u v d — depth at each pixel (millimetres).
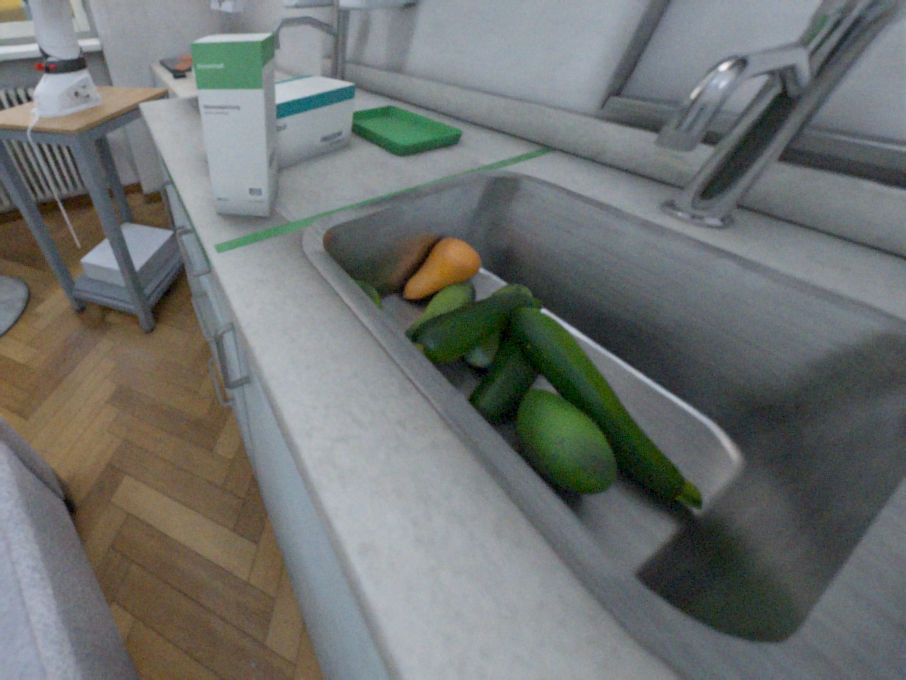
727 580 206
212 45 339
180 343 1338
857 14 274
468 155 571
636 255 394
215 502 912
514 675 143
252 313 312
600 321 440
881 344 269
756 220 387
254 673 679
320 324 298
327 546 303
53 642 436
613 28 486
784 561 190
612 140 502
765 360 324
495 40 636
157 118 843
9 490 580
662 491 309
